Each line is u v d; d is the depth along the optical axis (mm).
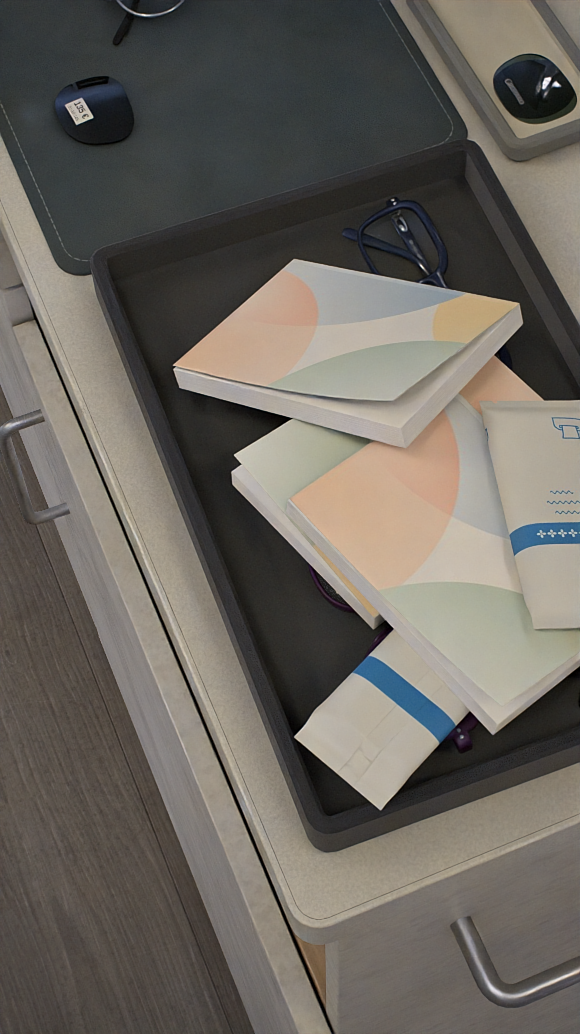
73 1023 1616
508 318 816
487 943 945
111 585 1199
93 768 1740
